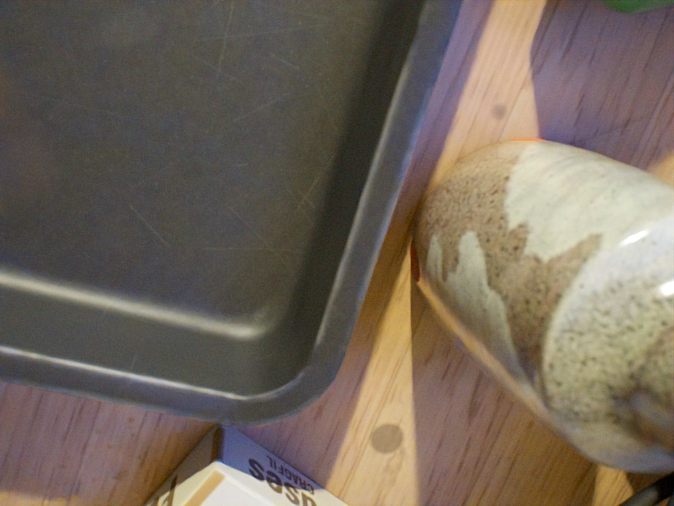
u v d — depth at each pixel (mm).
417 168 193
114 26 168
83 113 173
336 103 181
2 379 157
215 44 173
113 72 171
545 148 172
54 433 199
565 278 122
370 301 202
